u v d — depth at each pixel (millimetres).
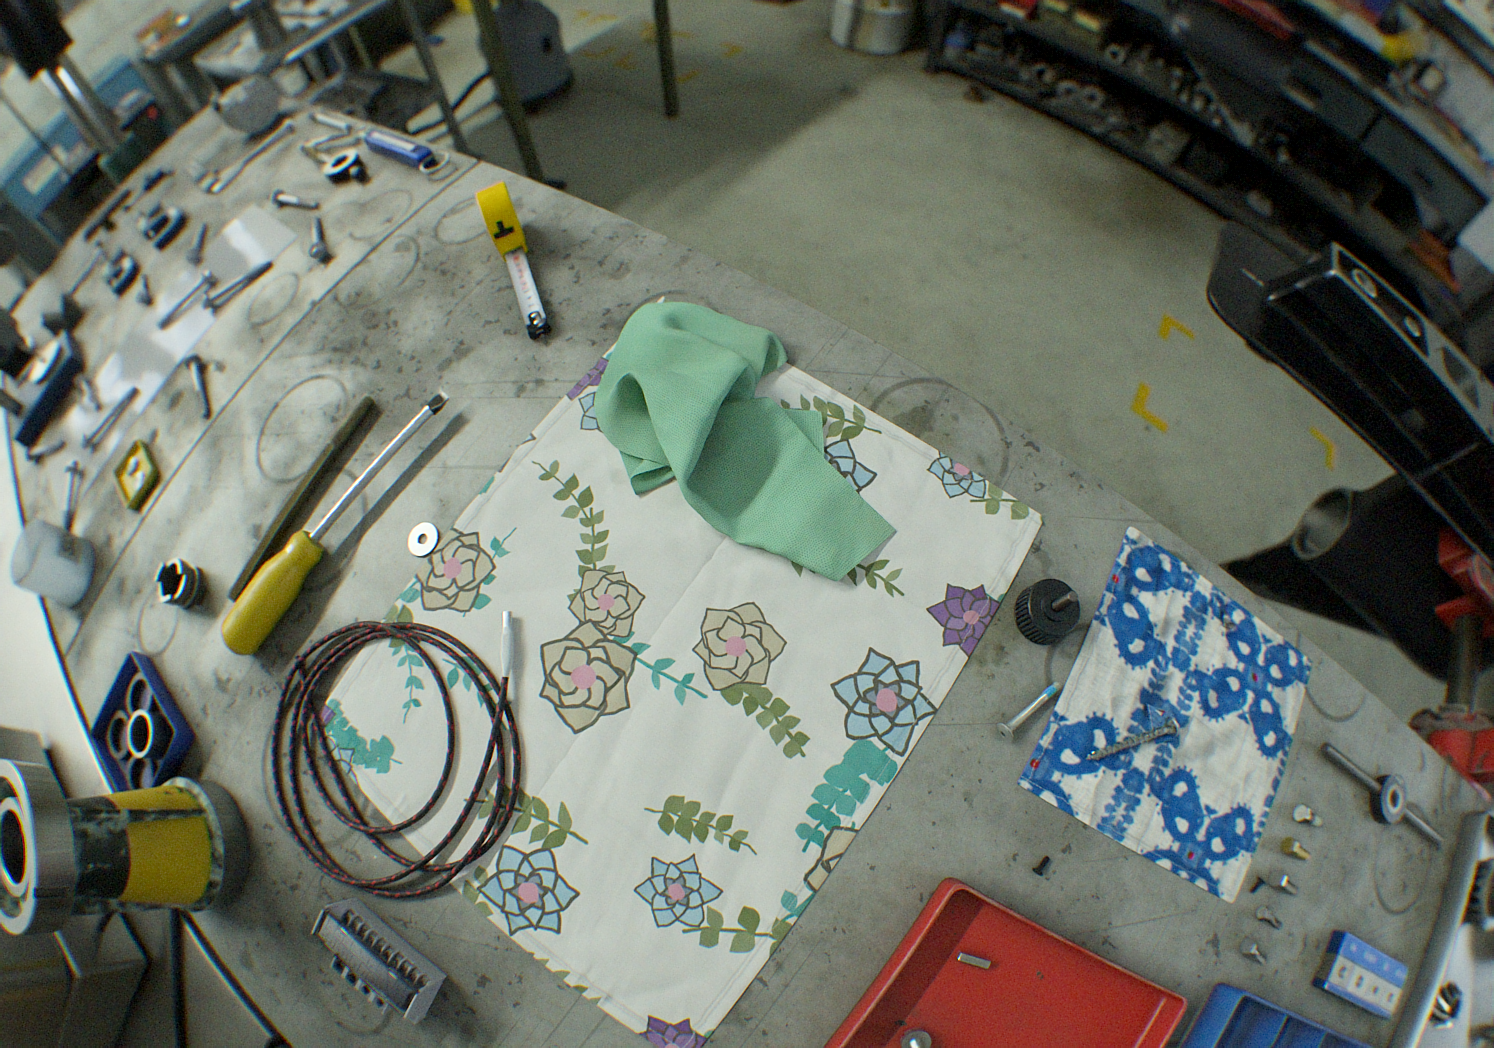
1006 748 346
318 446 397
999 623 373
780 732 344
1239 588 389
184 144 611
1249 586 782
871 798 332
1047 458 418
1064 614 352
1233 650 371
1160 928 303
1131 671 362
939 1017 282
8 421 407
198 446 394
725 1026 280
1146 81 1632
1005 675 362
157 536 361
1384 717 353
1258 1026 262
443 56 2208
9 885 112
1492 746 319
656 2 1464
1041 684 360
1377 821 320
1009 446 419
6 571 328
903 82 2090
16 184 800
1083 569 389
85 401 409
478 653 350
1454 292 1424
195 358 415
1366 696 360
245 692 325
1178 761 342
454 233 482
